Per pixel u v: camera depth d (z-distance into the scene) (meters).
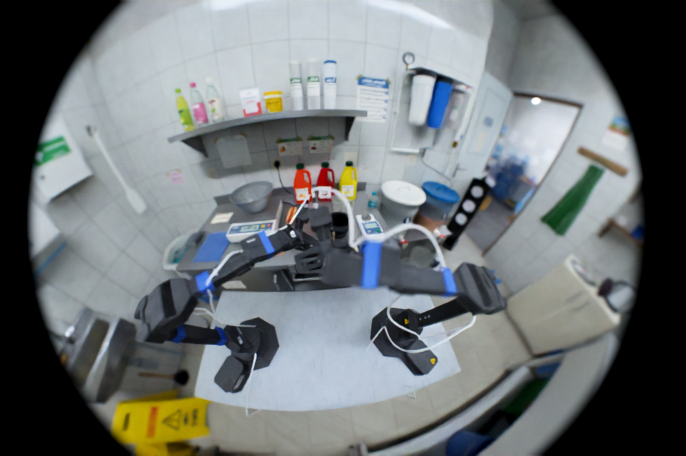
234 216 0.737
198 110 0.495
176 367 0.650
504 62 0.704
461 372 0.732
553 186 0.714
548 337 0.528
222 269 0.260
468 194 1.325
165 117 0.522
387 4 0.366
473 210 1.321
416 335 0.346
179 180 0.793
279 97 0.562
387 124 0.834
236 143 0.757
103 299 0.331
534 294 0.741
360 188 1.123
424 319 0.356
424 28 0.443
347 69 0.601
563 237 0.653
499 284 1.276
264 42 0.446
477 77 0.609
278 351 0.442
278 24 0.399
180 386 0.563
